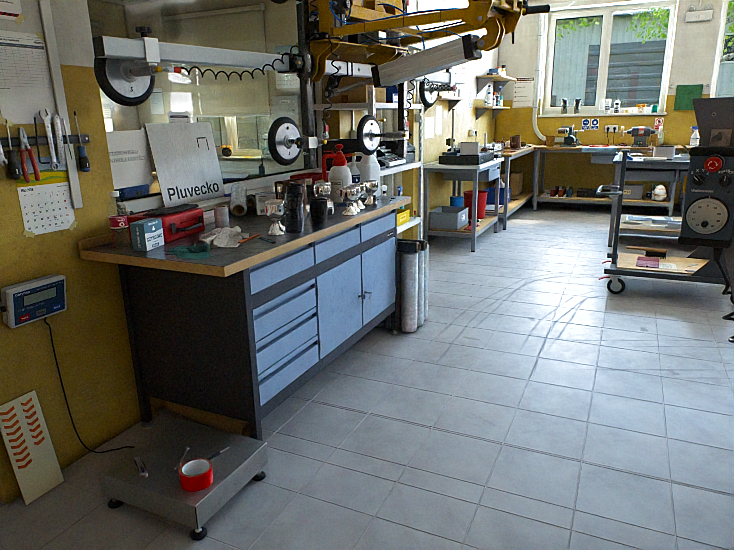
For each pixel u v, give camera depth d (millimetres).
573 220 7006
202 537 1793
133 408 2465
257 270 2058
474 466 2136
